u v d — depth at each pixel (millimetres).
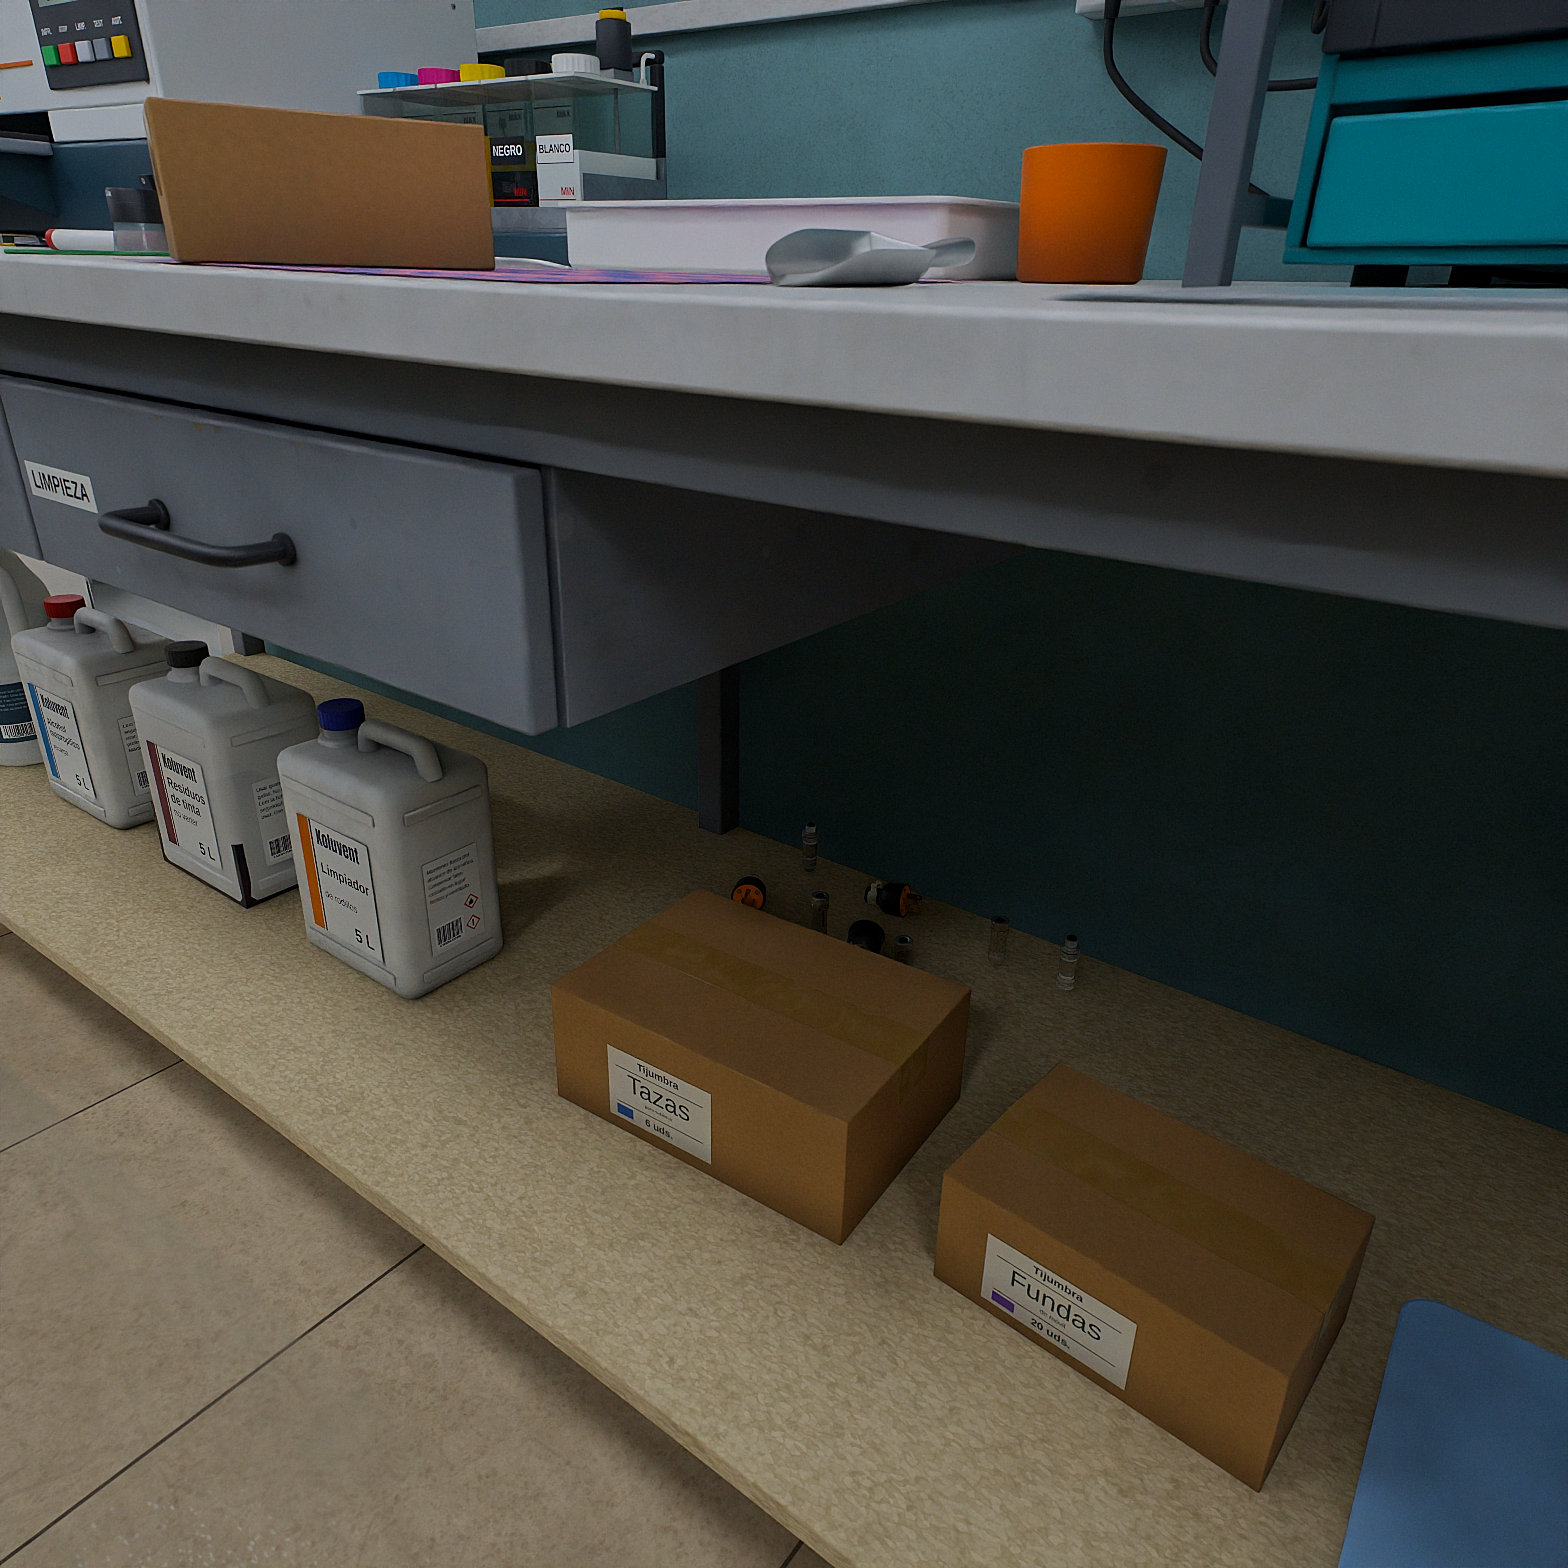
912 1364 790
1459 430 254
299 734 1303
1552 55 516
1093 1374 778
